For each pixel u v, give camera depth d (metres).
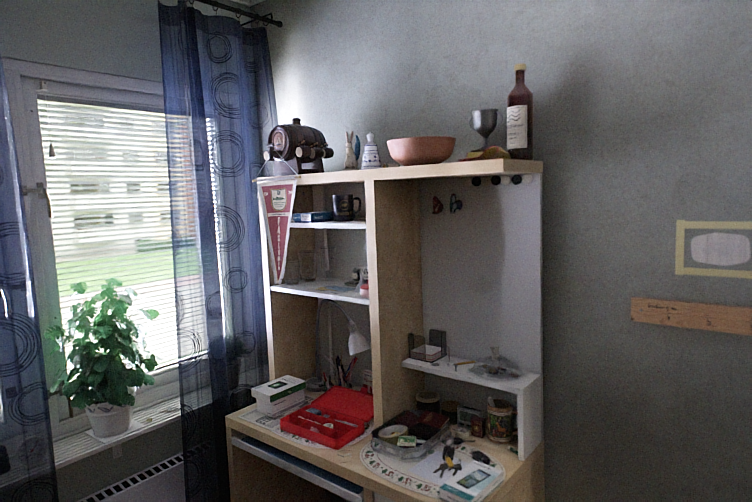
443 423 1.671
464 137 1.733
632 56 1.388
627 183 1.428
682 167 1.342
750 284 1.279
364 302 1.693
